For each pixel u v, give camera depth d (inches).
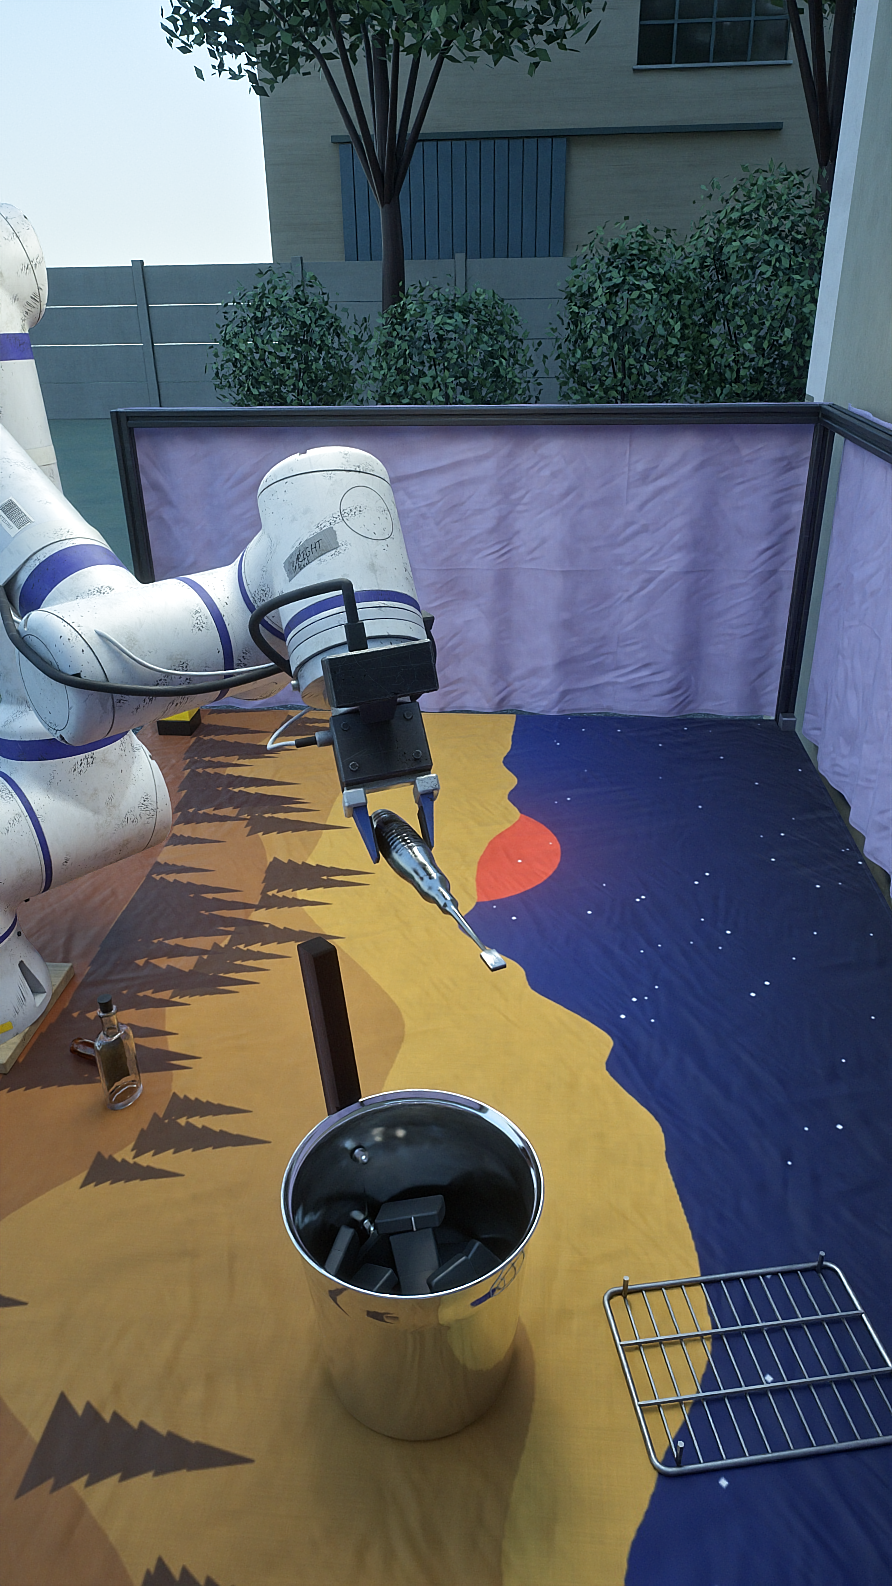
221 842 65.35
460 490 76.51
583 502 75.88
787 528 75.74
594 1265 37.12
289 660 28.94
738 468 74.18
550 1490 30.30
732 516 75.74
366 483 28.77
